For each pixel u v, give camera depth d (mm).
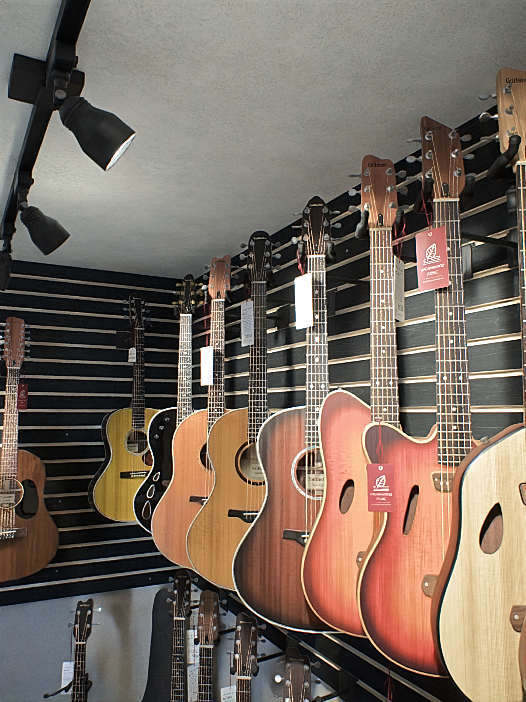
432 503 955
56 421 2598
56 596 2525
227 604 2386
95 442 2682
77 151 1515
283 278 2113
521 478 811
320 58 1116
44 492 2545
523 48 1084
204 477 1823
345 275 1762
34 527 2275
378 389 1127
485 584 798
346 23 1016
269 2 964
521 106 889
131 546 2697
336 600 1096
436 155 1036
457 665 789
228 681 2387
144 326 2582
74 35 1011
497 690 781
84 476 2644
